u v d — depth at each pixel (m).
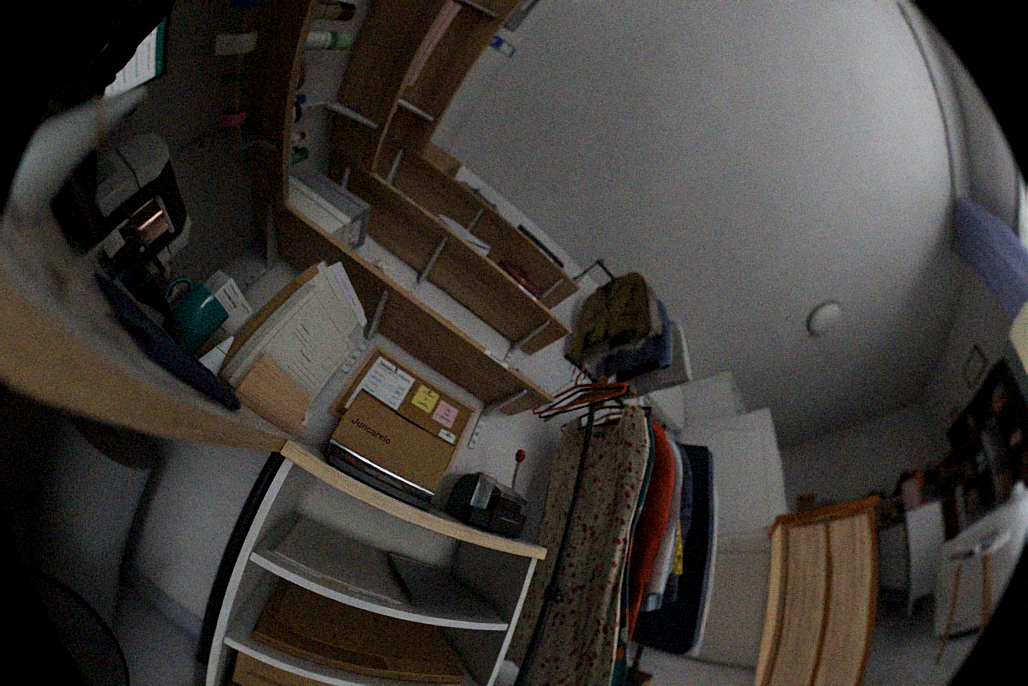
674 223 1.380
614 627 0.369
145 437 0.202
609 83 0.834
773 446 1.318
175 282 0.150
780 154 0.699
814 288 1.150
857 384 1.396
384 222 0.800
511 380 0.766
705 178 1.064
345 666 0.178
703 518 0.674
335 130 0.506
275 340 0.303
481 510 0.482
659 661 0.801
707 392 2.292
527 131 1.204
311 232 0.493
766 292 1.412
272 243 0.531
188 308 0.170
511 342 1.163
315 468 0.284
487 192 1.527
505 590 0.434
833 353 1.388
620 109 0.942
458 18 0.344
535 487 0.964
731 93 0.594
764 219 1.052
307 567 0.241
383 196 0.709
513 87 0.980
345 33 0.174
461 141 1.337
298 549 0.274
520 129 1.202
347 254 0.530
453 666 0.298
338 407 0.629
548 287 1.235
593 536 0.599
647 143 1.050
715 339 1.961
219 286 0.266
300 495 0.457
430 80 0.555
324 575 0.250
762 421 1.498
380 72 0.356
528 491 0.937
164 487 0.211
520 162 1.388
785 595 0.371
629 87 0.817
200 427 0.082
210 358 0.150
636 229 1.522
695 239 1.399
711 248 1.393
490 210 0.985
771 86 0.425
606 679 0.274
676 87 0.716
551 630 0.454
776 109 0.513
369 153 0.578
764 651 0.336
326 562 0.295
